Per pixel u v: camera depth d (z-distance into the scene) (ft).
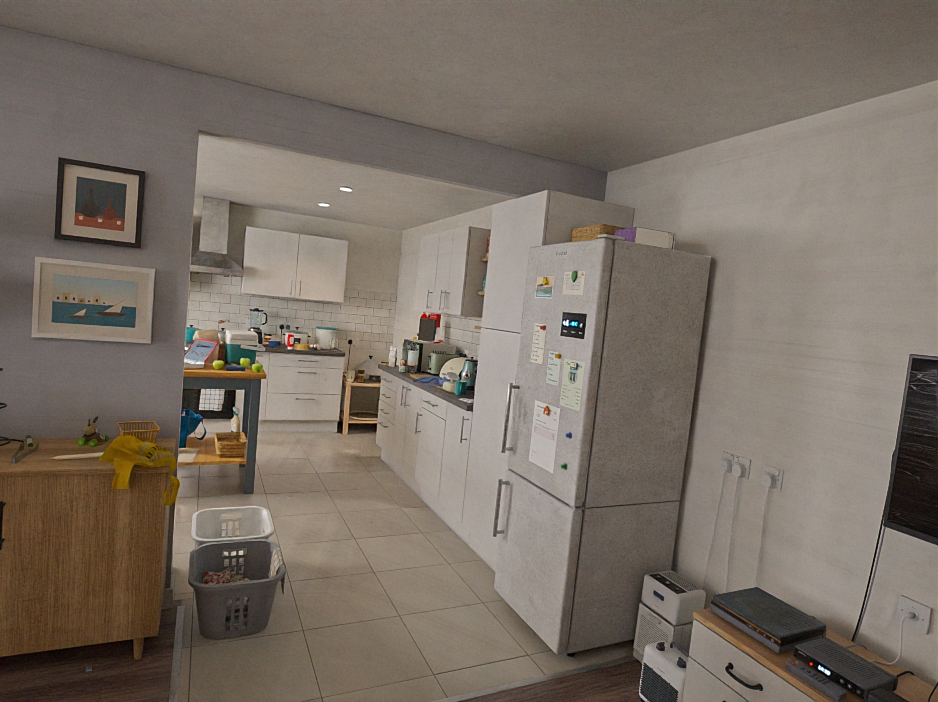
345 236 21.486
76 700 6.314
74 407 7.570
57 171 7.217
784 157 7.503
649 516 8.342
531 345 8.960
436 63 6.787
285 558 10.280
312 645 7.791
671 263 8.004
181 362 8.073
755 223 7.852
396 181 13.557
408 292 21.288
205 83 7.828
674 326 8.155
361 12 5.748
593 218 9.757
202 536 9.807
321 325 21.431
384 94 7.966
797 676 5.406
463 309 14.283
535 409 8.739
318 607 8.761
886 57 5.576
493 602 9.446
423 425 13.807
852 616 6.380
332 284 20.406
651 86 6.830
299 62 7.140
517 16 5.533
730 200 8.257
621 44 5.880
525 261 9.817
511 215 10.375
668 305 8.063
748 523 7.671
